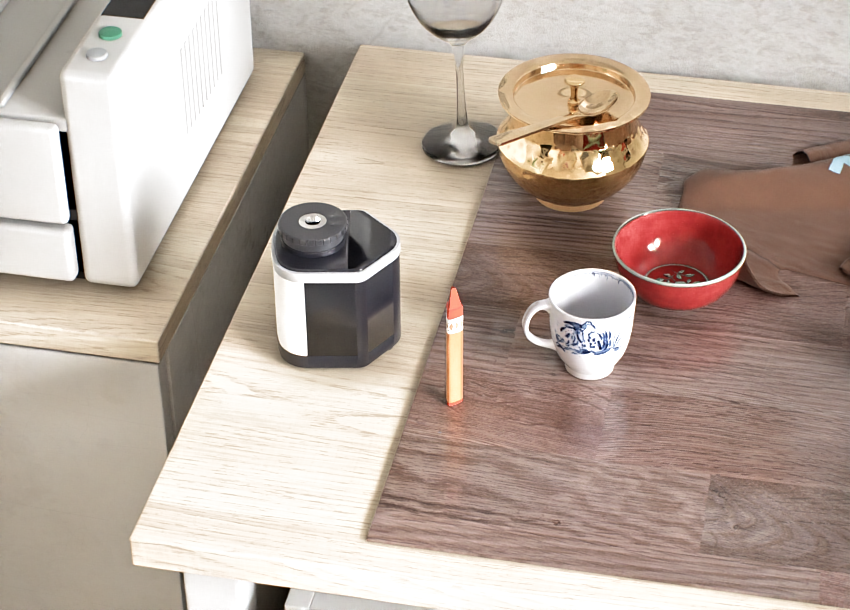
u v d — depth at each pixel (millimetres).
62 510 1785
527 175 1687
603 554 1409
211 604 1509
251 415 1531
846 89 1912
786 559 1404
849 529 1427
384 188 1763
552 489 1461
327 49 2001
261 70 1976
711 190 1731
